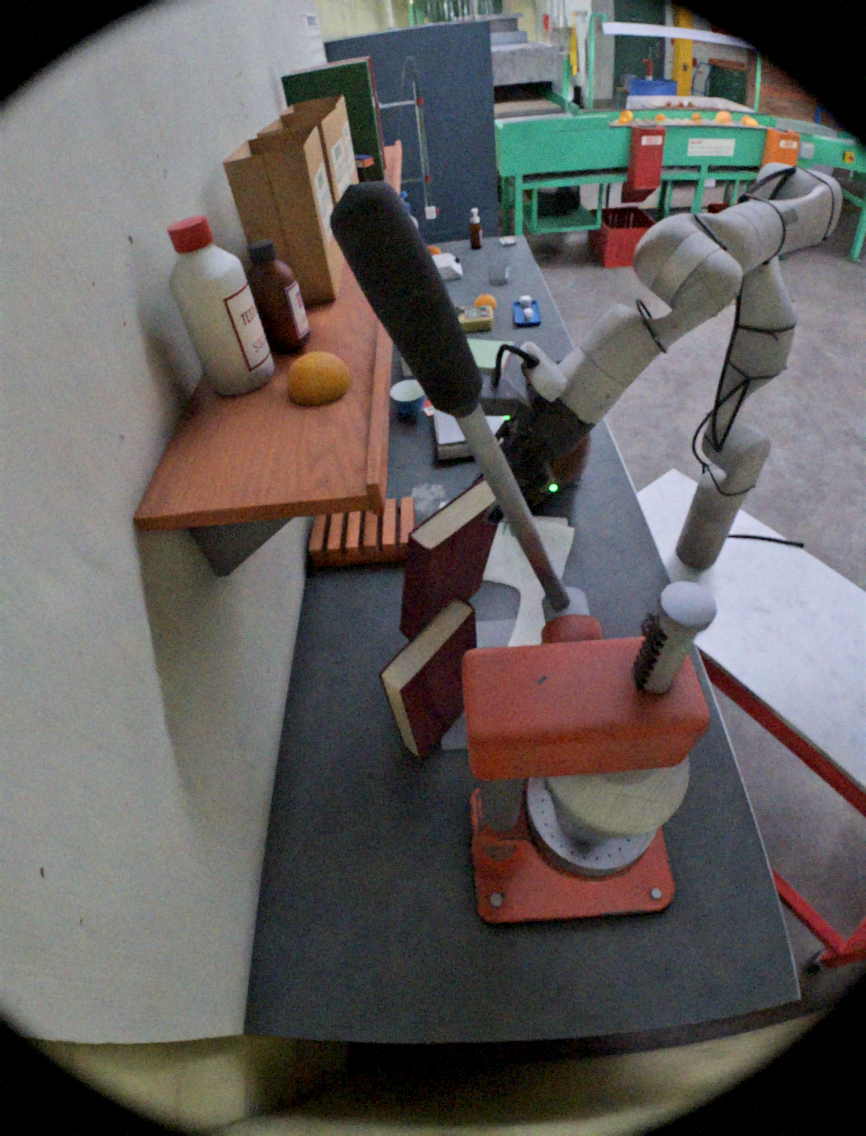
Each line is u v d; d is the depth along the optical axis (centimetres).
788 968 54.2
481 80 179.8
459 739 79.0
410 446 126.8
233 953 58.9
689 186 512.0
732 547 113.1
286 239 67.4
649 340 50.0
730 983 54.6
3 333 33.8
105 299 46.0
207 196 68.8
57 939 33.2
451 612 67.4
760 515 214.8
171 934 47.3
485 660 34.2
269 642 81.8
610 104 842.1
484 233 223.9
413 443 127.5
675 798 38.6
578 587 94.5
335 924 65.2
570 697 31.8
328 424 54.5
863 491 215.9
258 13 91.0
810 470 227.9
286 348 65.1
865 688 88.4
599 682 32.2
